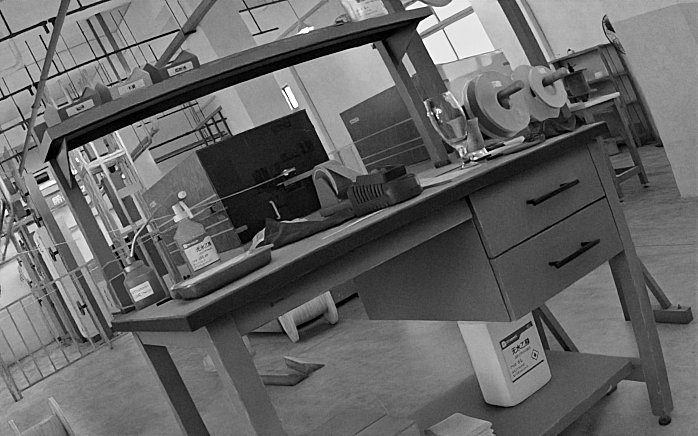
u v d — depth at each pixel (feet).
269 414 3.814
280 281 3.618
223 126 51.822
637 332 4.850
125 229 53.368
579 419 5.938
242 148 18.285
